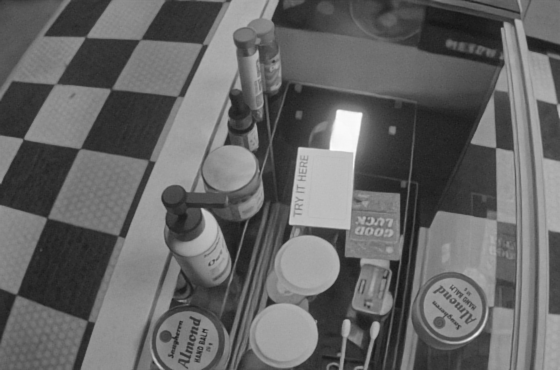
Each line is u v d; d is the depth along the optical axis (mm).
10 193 1588
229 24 578
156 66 1871
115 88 1822
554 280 1350
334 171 462
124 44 1958
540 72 1808
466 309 364
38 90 1852
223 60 545
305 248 417
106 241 1480
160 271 415
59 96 1822
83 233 1497
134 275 414
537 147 470
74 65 1913
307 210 441
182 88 1800
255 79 439
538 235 419
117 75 1859
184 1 2091
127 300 402
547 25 1701
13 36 2075
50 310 1360
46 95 1832
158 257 422
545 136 1636
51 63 1934
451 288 374
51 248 1471
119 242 1477
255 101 464
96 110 1767
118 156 1649
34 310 1359
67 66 1914
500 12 588
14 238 1492
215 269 379
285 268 409
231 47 556
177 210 308
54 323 1338
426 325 359
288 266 410
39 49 1996
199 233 338
